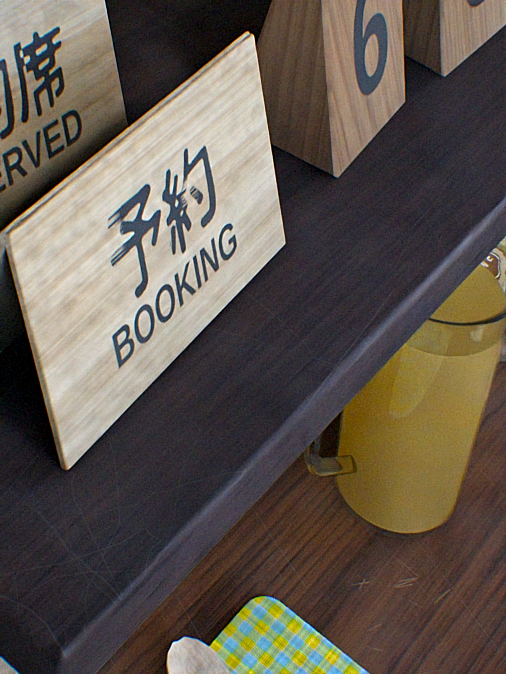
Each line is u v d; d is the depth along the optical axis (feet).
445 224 1.613
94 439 1.311
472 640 2.900
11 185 1.497
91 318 1.283
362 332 1.470
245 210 1.471
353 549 3.027
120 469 1.300
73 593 1.199
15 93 1.481
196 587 2.908
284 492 3.115
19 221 1.194
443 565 3.027
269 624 2.858
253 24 1.861
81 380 1.283
